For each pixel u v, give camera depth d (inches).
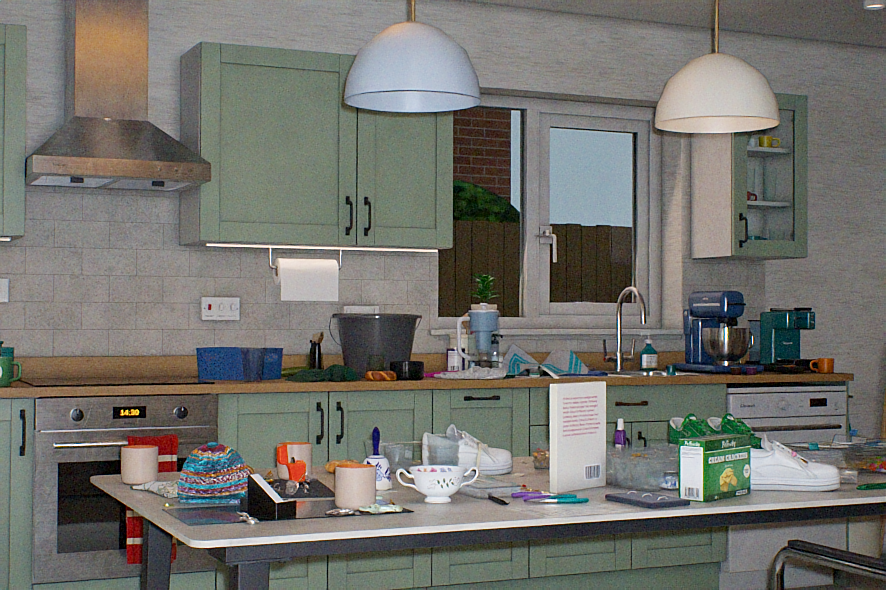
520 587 201.09
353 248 202.07
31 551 170.52
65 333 194.78
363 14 214.84
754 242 230.06
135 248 199.11
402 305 216.60
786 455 114.53
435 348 218.89
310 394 186.10
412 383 191.57
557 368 213.61
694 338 230.18
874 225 257.41
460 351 207.85
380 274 215.11
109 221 197.60
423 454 123.56
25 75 180.92
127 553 171.85
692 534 212.09
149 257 199.94
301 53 197.02
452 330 219.29
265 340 207.11
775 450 114.42
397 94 121.19
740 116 133.37
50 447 170.74
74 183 190.45
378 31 215.86
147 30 190.88
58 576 170.92
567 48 230.17
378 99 120.50
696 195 238.27
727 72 124.16
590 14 231.28
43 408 170.46
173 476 122.96
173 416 177.26
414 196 204.41
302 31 210.58
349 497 101.27
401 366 193.98
